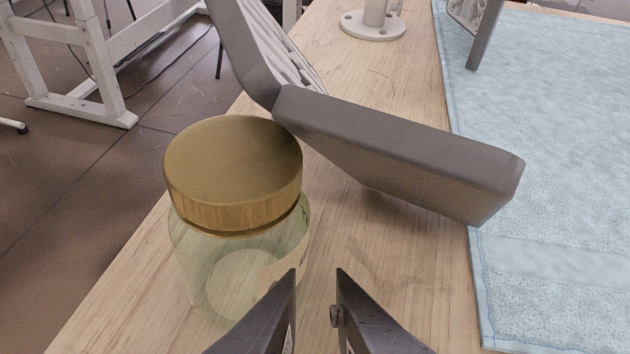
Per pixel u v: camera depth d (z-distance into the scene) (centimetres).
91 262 113.1
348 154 15.3
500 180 10.9
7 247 114.9
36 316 100.5
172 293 21.5
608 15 281.6
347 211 26.5
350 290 10.5
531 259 23.9
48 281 107.9
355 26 46.4
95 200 129.9
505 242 24.7
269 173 14.8
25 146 147.2
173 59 199.5
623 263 23.9
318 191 27.6
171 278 22.2
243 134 16.4
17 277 108.1
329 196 27.4
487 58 42.8
